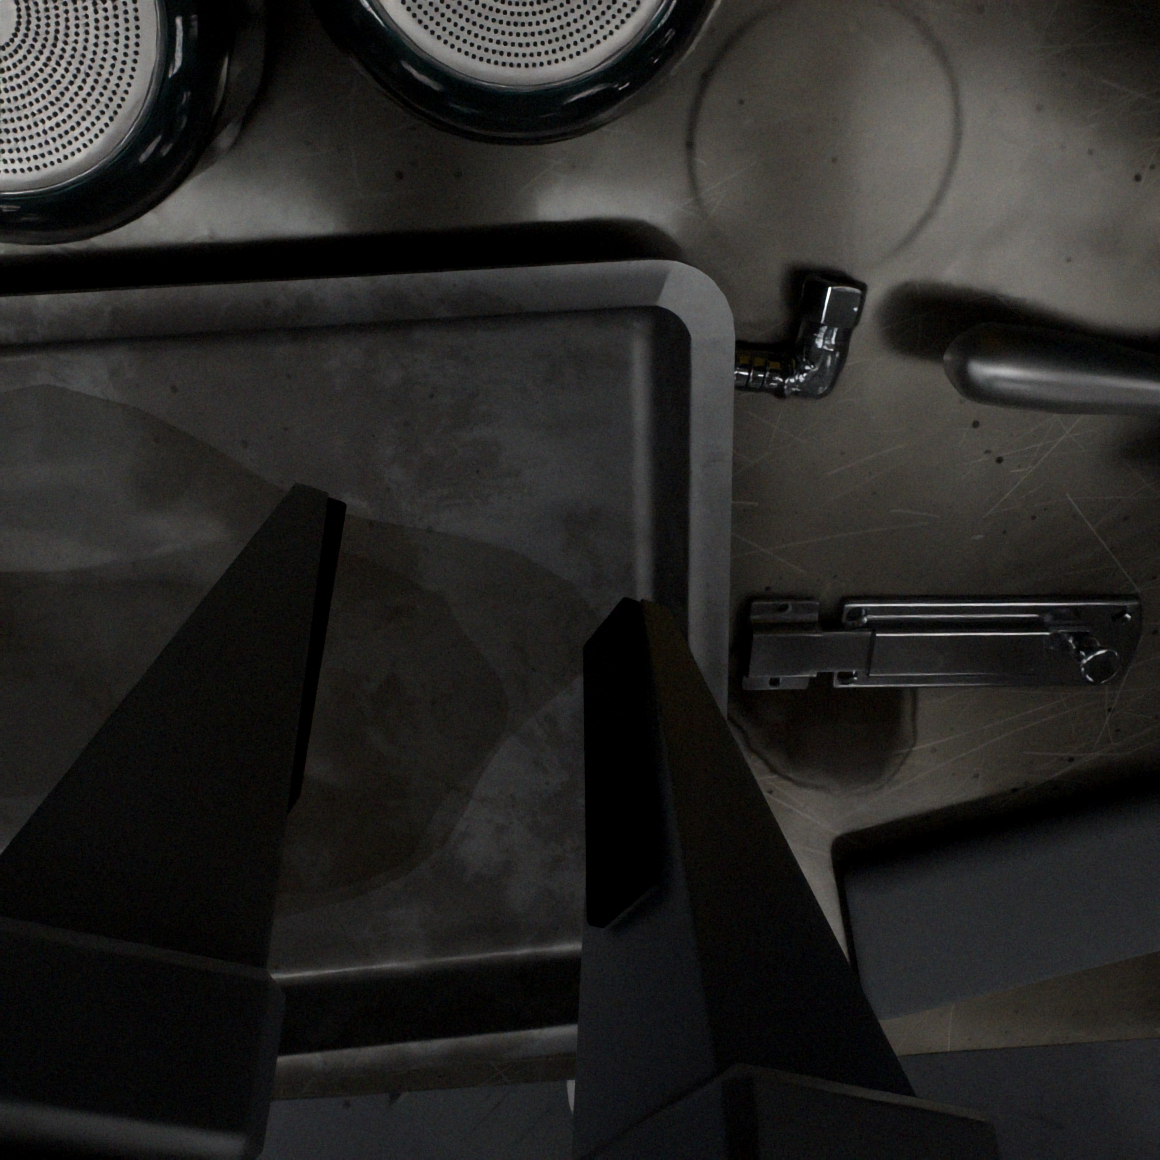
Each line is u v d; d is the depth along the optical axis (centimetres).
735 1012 9.5
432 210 32.5
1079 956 44.0
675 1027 9.7
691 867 10.4
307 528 11.1
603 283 30.6
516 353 34.0
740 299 34.4
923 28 31.9
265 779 9.0
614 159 32.5
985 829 42.7
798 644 38.2
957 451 37.0
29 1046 6.7
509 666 38.1
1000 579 39.0
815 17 31.5
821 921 10.6
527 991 41.9
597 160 32.4
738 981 9.7
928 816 42.7
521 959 42.7
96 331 29.8
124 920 7.7
